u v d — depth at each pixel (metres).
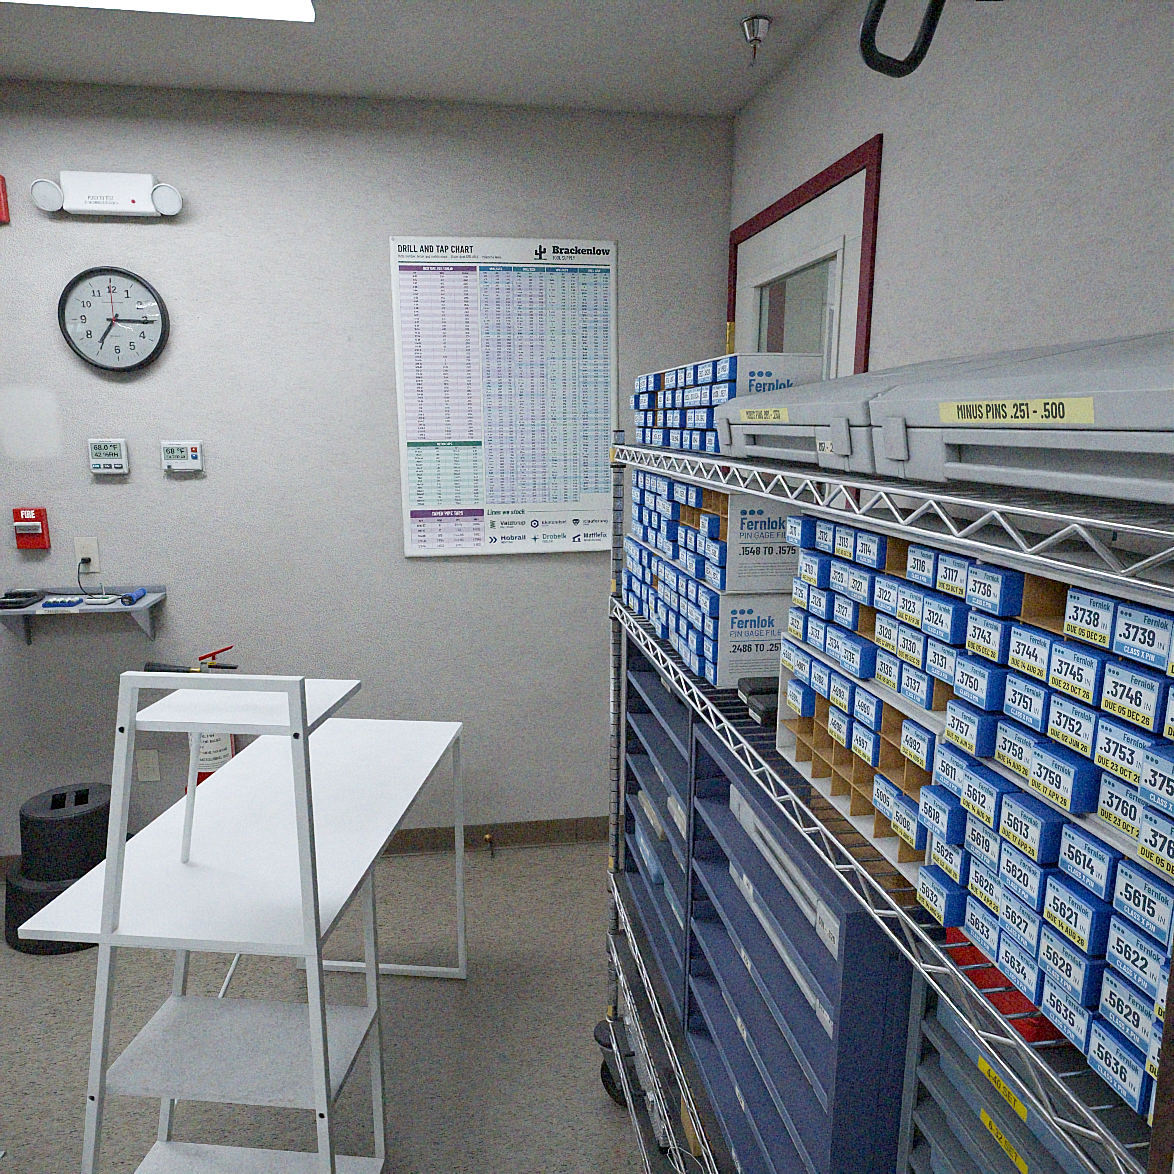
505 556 2.989
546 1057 2.149
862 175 1.970
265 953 1.359
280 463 2.821
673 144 2.810
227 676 1.281
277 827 1.739
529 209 2.783
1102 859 0.474
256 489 2.826
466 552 2.953
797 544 0.865
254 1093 1.445
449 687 3.050
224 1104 2.000
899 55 1.798
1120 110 1.218
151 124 2.581
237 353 2.738
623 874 1.885
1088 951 0.479
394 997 2.371
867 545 0.749
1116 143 1.227
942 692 0.666
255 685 1.272
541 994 2.384
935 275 1.688
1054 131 1.350
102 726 2.900
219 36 2.225
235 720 1.324
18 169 2.553
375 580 2.939
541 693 3.104
